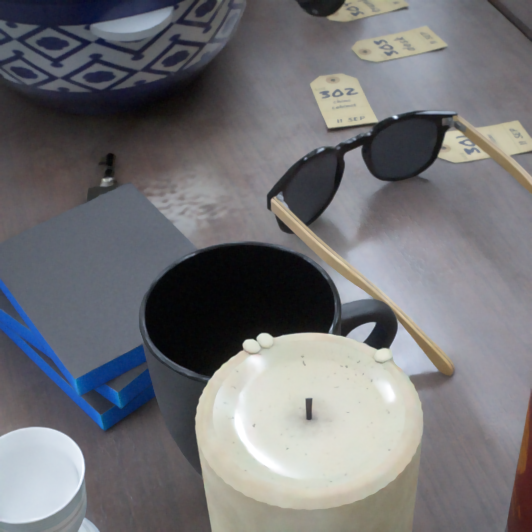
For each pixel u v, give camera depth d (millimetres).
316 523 325
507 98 722
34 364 568
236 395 350
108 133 707
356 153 681
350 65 753
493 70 747
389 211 641
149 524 499
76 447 447
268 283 480
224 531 355
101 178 655
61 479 470
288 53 767
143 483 515
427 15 804
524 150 678
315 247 566
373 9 810
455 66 751
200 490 511
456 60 757
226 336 502
